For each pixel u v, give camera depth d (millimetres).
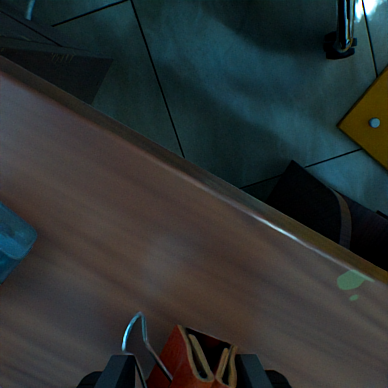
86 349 144
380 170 910
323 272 140
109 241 134
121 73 838
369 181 916
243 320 143
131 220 133
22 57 330
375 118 858
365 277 141
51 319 141
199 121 869
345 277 141
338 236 592
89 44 822
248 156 891
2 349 143
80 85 630
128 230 134
